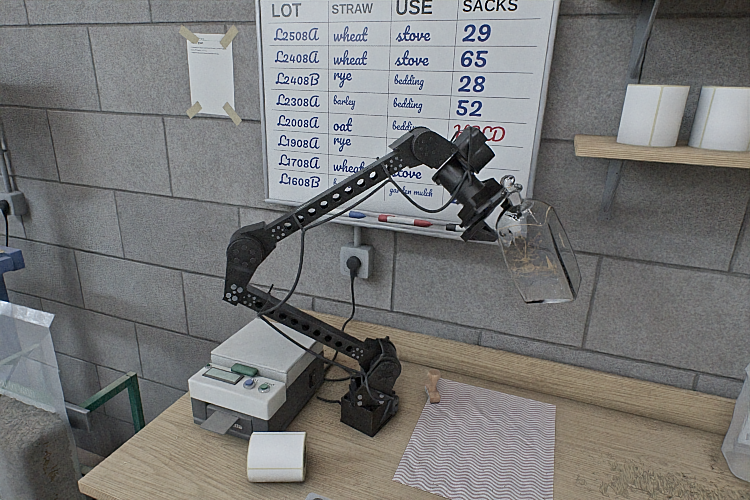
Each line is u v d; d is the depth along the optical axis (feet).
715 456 3.367
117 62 4.729
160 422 3.551
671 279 3.512
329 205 2.969
